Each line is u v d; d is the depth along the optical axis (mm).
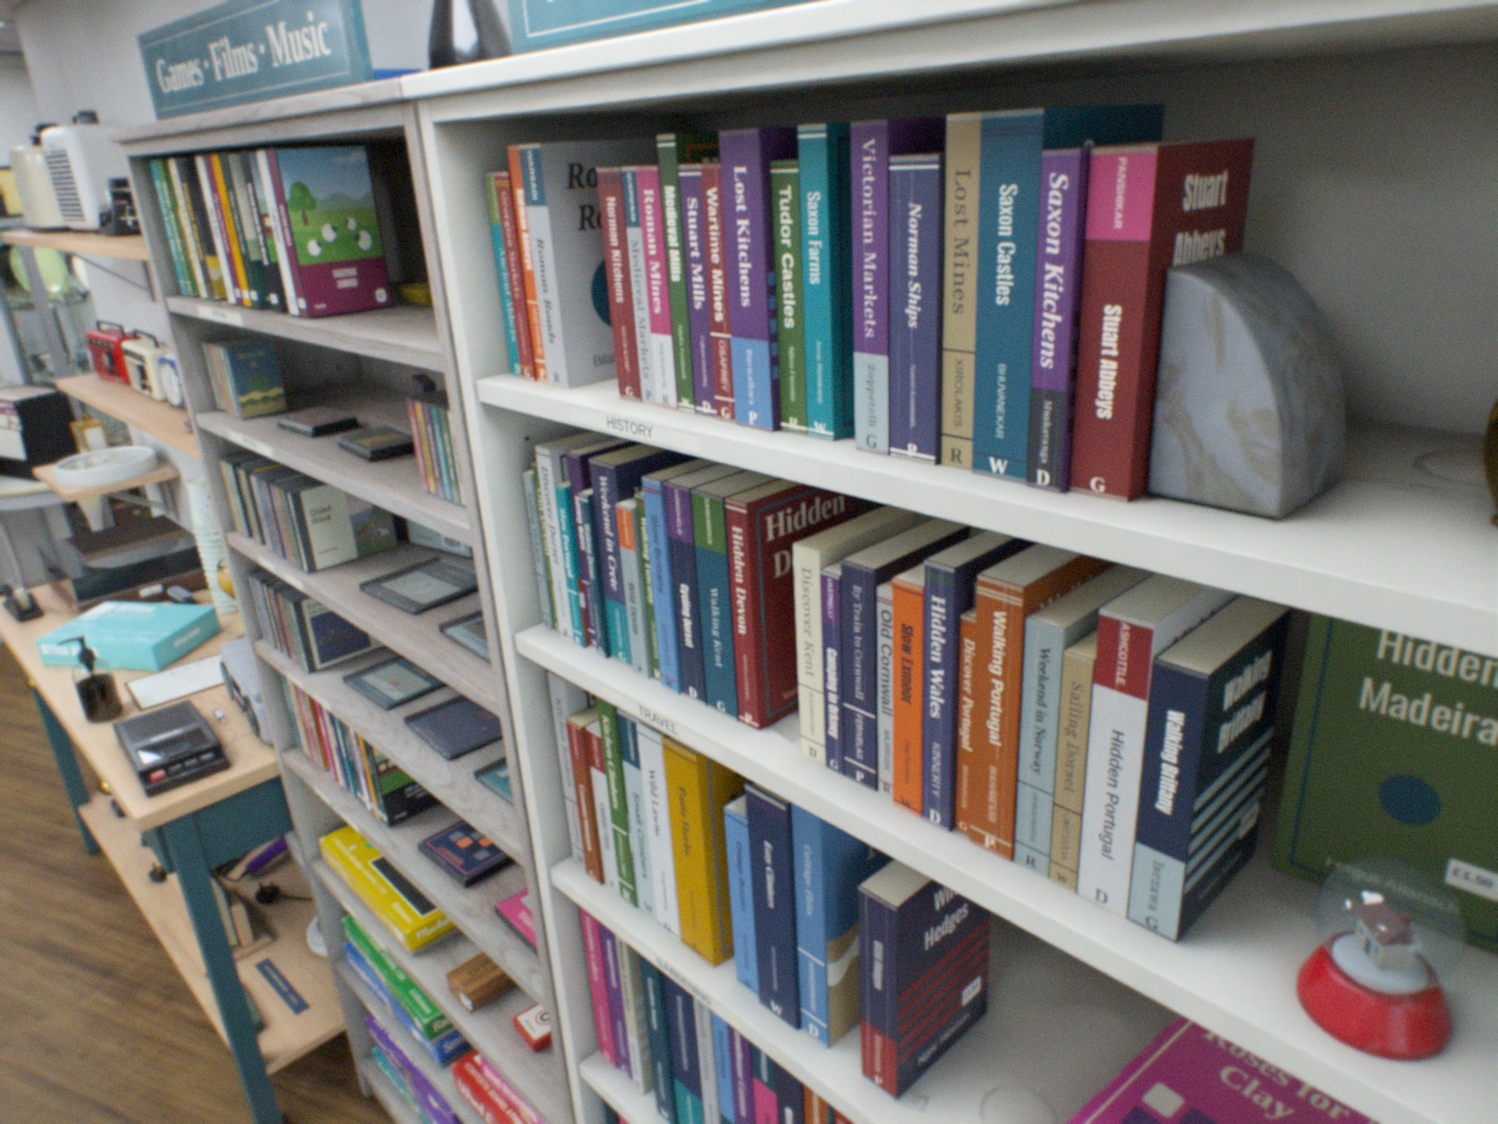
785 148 675
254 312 1348
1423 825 594
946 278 595
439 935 1725
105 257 2925
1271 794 739
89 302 4307
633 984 1160
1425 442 628
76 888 2869
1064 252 532
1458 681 559
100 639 2311
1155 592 597
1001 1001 949
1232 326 504
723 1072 1064
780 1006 936
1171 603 582
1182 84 705
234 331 1653
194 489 2463
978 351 589
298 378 1738
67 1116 2170
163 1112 2166
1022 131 531
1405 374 659
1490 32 502
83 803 2963
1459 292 626
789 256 679
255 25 1111
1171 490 551
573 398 865
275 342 1700
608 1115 1303
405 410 1583
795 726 859
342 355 1780
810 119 942
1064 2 456
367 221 1273
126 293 2877
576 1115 1313
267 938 2384
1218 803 604
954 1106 850
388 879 1810
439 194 902
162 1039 2350
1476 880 583
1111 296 528
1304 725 624
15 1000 2487
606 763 1044
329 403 1659
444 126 885
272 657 1727
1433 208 623
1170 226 516
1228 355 509
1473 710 558
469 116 833
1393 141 628
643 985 1125
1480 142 598
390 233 1585
